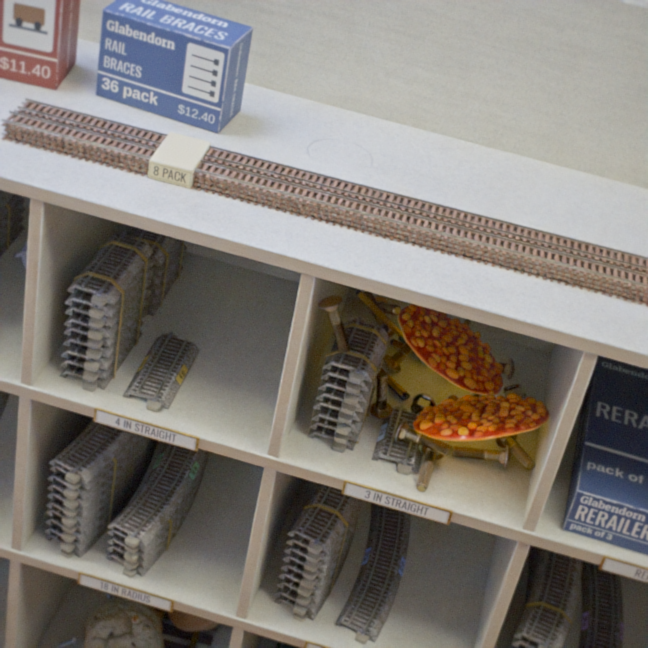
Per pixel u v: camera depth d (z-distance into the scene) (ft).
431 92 4.451
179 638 5.363
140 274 4.305
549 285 3.846
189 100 4.213
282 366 4.525
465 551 5.001
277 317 4.753
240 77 4.274
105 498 4.651
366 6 4.346
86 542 4.638
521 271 3.870
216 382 4.393
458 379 4.370
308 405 4.378
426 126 4.519
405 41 4.378
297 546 4.484
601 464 4.124
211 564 4.724
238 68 4.223
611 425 4.296
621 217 4.258
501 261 3.876
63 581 5.336
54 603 5.290
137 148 3.978
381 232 3.890
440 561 4.935
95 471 4.463
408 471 4.169
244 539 4.853
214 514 4.931
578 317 3.734
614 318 3.762
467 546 5.025
